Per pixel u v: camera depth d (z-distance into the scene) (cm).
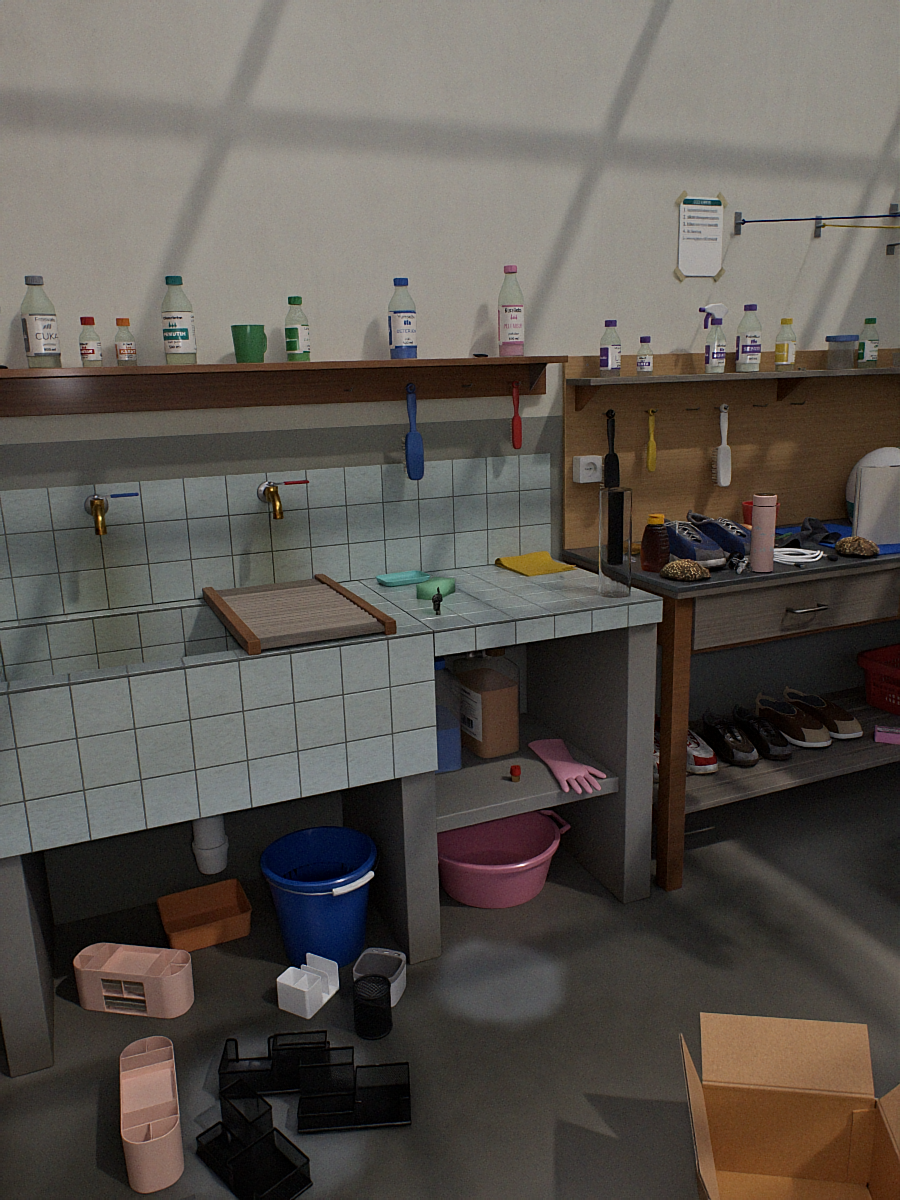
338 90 214.7
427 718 196.7
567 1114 167.5
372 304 228.5
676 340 264.7
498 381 243.6
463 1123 166.2
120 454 213.2
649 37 241.8
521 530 257.2
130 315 207.8
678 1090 172.3
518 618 200.2
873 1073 174.9
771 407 280.5
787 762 260.2
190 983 198.6
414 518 243.9
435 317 235.5
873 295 289.1
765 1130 150.7
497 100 229.8
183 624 221.1
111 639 215.3
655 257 256.4
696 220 258.4
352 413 232.4
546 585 229.4
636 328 258.8
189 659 177.7
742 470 281.3
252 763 183.4
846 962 207.4
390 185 224.0
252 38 205.4
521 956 213.0
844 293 284.6
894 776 298.9
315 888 199.7
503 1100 171.2
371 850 213.1
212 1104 172.3
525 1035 187.7
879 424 298.9
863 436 297.3
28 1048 180.1
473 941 219.2
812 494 294.2
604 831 237.0
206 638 224.0
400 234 227.5
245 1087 165.0
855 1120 147.4
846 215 278.6
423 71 221.3
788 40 258.1
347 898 205.0
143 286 207.5
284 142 212.6
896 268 290.4
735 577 223.1
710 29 248.1
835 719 274.4
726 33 250.2
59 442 207.7
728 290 267.9
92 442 210.3
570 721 247.0
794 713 280.1
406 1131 164.8
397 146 222.7
